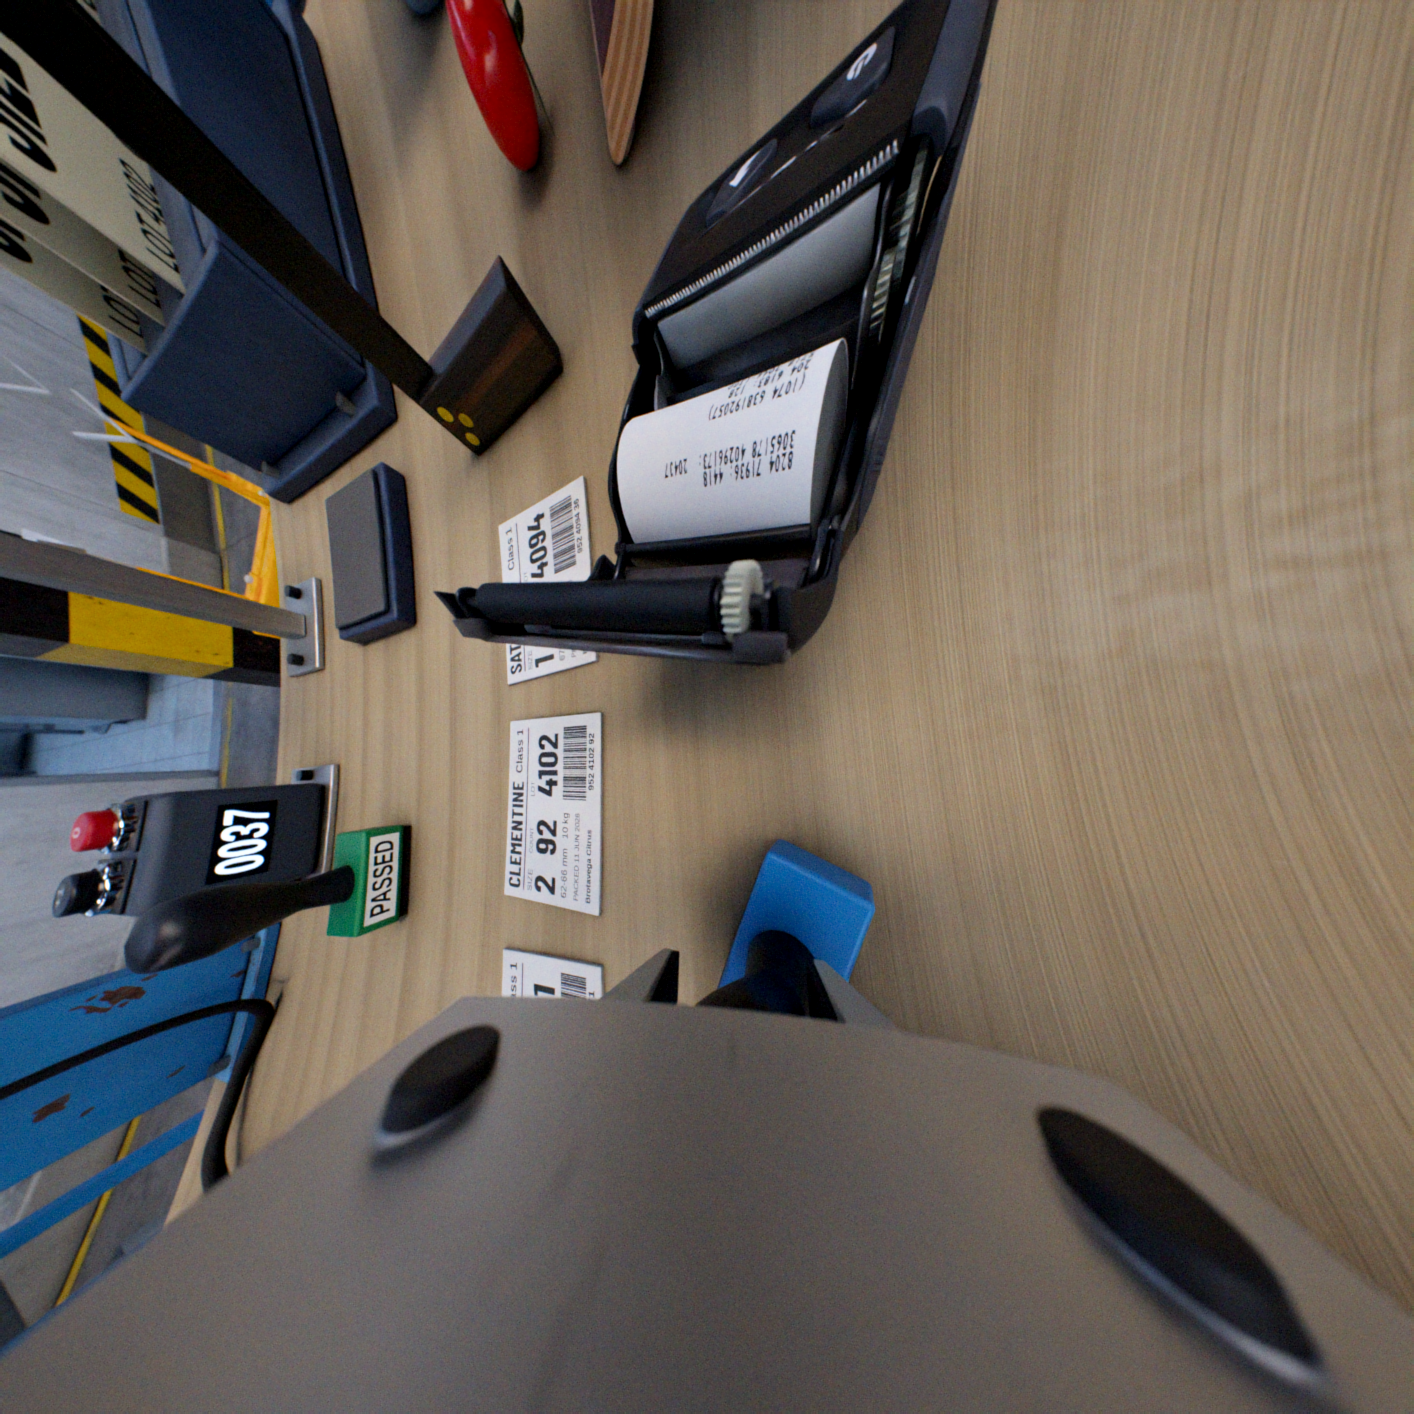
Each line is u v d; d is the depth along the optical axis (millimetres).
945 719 98
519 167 181
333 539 254
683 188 149
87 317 244
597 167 169
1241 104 89
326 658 289
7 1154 238
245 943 277
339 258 245
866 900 86
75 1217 2333
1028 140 103
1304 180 85
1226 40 92
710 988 126
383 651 253
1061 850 87
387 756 243
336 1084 231
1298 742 77
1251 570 80
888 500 108
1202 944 80
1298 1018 76
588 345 171
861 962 105
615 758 153
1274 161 87
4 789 2193
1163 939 81
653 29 156
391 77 234
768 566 87
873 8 121
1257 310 84
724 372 108
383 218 245
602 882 152
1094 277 94
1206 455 84
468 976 189
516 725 182
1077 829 86
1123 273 92
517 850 176
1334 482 78
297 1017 260
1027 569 93
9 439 2395
